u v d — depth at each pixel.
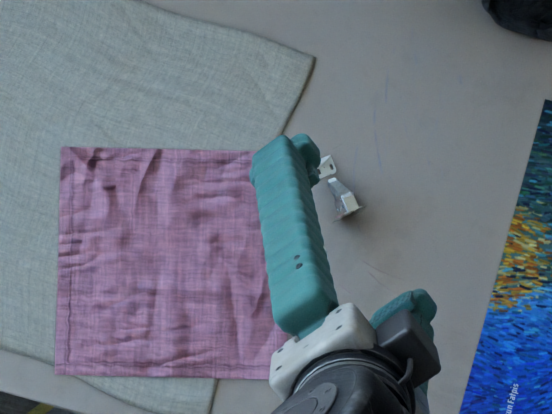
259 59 1.203
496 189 1.201
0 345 1.193
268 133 1.201
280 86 1.202
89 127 1.202
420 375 0.737
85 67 1.204
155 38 1.204
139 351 1.191
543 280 1.196
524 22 1.186
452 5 1.208
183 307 1.193
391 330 0.743
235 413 1.192
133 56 1.204
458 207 1.200
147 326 1.193
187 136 1.202
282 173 0.933
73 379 1.193
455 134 1.203
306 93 1.204
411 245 1.198
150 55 1.204
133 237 1.196
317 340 0.736
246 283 1.194
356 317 0.738
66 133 1.201
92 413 1.192
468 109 1.204
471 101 1.204
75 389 1.193
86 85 1.203
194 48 1.204
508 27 1.196
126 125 1.202
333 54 1.206
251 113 1.202
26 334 1.193
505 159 1.202
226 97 1.203
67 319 1.193
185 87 1.203
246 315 1.194
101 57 1.204
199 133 1.202
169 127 1.202
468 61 1.206
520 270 1.197
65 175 1.198
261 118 1.202
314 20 1.207
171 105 1.203
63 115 1.202
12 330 1.193
